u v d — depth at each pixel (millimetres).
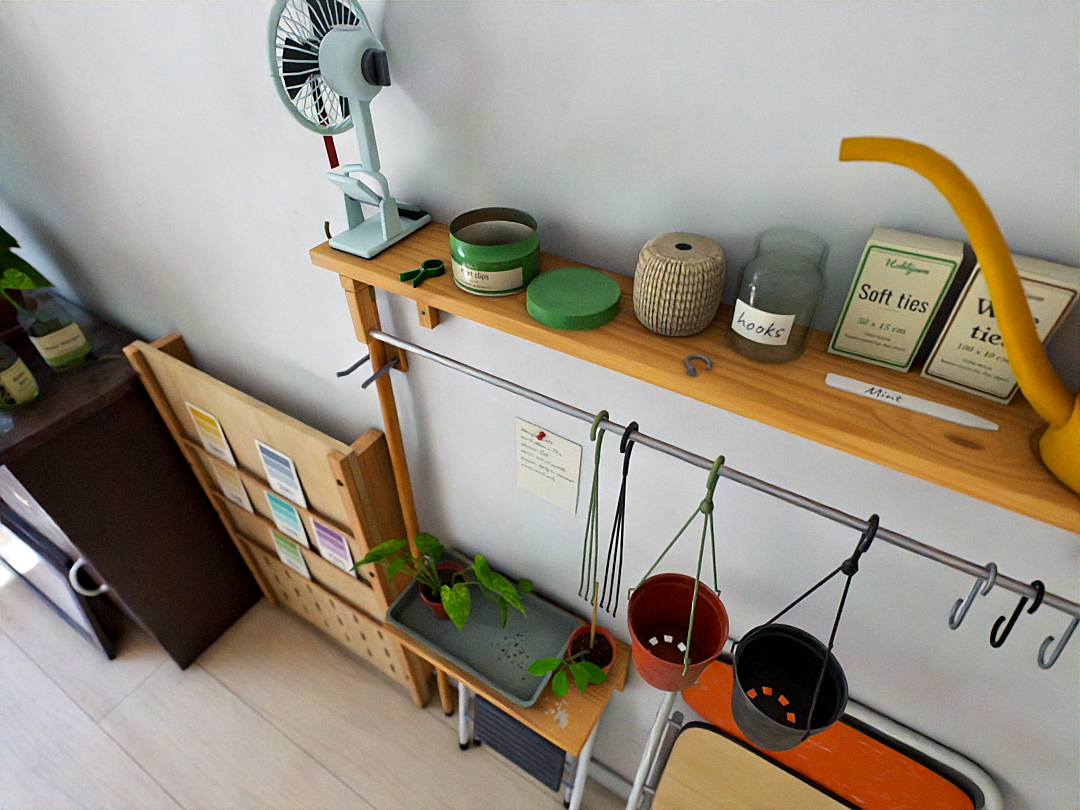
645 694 1136
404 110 651
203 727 1631
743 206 518
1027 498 401
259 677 1730
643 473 783
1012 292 375
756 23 438
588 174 579
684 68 481
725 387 486
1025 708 671
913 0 387
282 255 935
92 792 1520
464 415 923
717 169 512
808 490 657
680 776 1052
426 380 923
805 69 438
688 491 757
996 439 439
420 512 1199
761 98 464
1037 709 663
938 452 430
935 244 440
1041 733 679
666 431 718
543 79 548
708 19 453
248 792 1515
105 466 1344
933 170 361
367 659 1730
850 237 487
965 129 410
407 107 646
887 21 399
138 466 1410
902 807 838
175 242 1094
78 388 1286
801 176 481
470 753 1575
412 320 855
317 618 1764
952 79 399
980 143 410
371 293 826
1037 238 423
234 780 1535
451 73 595
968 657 672
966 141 413
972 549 592
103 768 1560
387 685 1708
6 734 1625
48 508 1270
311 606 1721
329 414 1163
